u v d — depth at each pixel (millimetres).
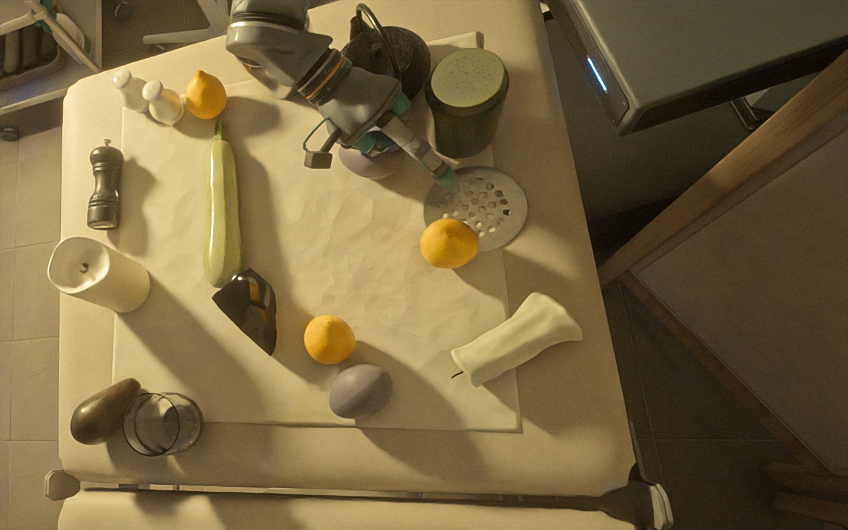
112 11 1920
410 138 630
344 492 997
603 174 1017
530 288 655
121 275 786
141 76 951
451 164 716
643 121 672
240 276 751
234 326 797
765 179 618
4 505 1719
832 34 583
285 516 725
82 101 996
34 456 1707
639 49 652
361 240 746
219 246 774
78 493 868
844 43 587
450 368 673
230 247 774
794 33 597
